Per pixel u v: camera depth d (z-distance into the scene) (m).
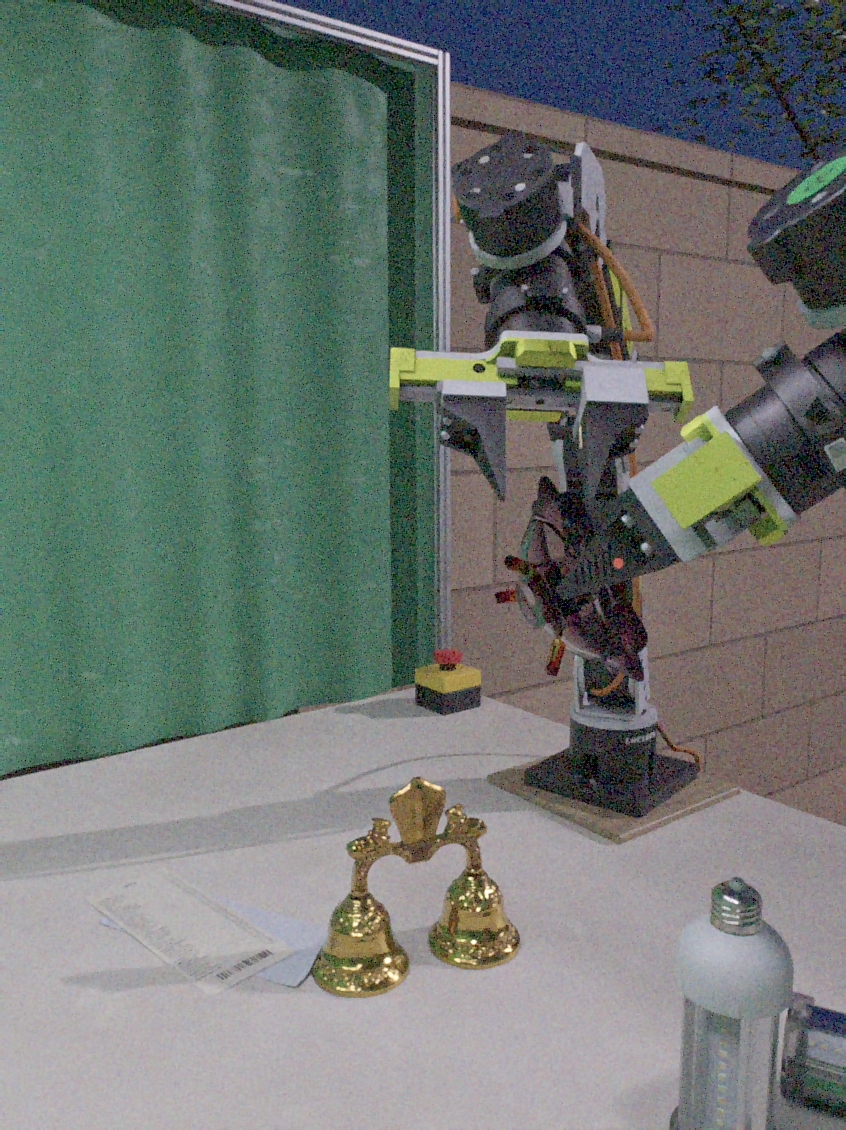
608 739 0.963
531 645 1.693
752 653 2.098
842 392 0.368
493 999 0.650
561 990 0.660
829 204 0.330
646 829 0.905
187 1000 0.651
